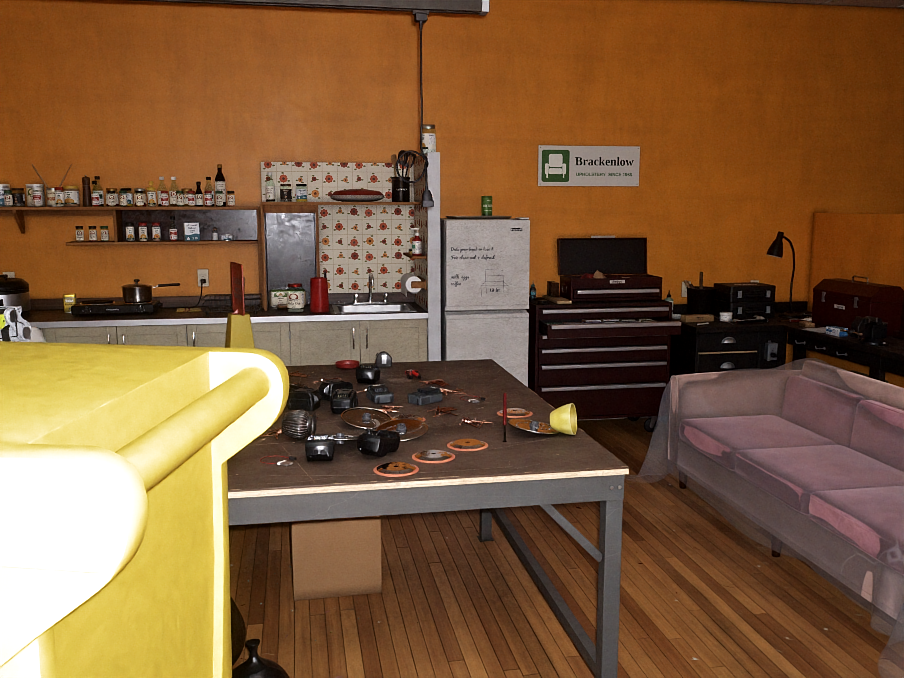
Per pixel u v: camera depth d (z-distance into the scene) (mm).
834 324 5627
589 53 5990
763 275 6494
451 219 5429
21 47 5335
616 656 2495
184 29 5489
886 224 5693
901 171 6570
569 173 6090
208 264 5741
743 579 3696
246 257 5779
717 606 3449
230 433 1766
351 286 5926
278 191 5738
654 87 6113
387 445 2495
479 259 5411
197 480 1696
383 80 5764
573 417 2770
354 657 3063
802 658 3058
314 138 5740
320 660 3043
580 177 6109
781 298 6551
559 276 6201
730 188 6337
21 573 1043
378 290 5964
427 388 3188
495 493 2343
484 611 3407
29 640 1057
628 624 3302
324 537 3481
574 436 2707
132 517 1034
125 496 1025
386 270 5953
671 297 6385
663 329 5670
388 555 3948
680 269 6364
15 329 2541
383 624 3302
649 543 4086
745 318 5937
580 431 2766
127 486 1037
